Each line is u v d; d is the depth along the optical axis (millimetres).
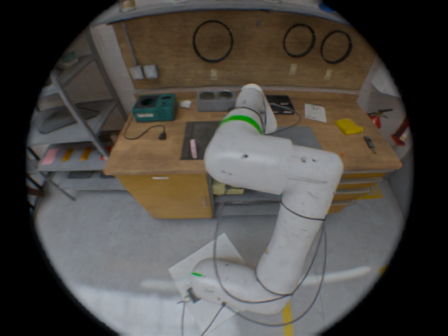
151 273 1347
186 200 1243
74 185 1525
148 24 867
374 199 1702
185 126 1085
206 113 1164
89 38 859
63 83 725
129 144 998
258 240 1506
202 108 1146
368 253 1372
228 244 758
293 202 351
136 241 1506
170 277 1331
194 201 1258
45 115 1195
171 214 1467
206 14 844
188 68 1096
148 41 945
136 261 1401
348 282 1246
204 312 600
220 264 505
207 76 1145
